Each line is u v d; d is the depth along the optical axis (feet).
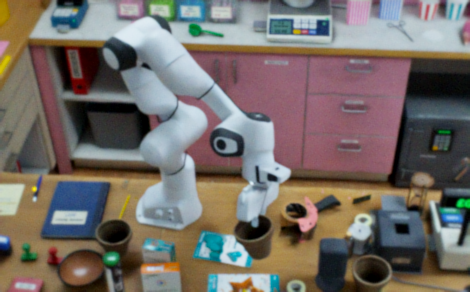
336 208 7.841
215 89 6.524
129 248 7.430
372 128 11.499
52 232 7.550
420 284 6.984
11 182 8.241
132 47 6.348
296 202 7.624
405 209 7.560
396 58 10.588
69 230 7.569
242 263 7.199
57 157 12.519
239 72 10.994
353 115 11.357
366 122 11.428
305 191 8.057
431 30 10.790
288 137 11.772
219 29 10.961
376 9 11.373
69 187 8.086
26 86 10.982
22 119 10.875
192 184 7.468
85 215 7.739
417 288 6.974
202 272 7.167
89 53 11.799
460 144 11.593
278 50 10.619
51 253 7.153
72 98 11.755
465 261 6.994
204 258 7.259
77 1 11.299
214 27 11.009
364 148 11.790
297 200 7.650
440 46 10.497
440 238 7.115
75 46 11.167
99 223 7.644
